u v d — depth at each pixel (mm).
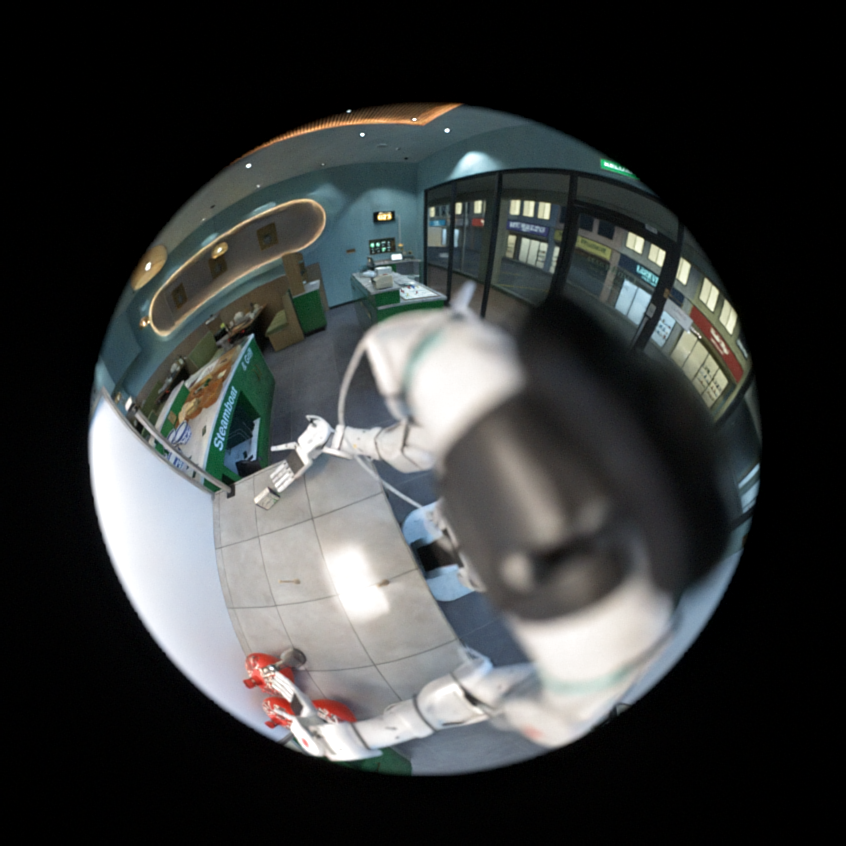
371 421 1791
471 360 111
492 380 101
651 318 597
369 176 1245
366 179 1296
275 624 353
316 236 2038
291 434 1714
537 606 58
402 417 292
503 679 126
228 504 582
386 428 556
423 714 99
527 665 133
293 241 1886
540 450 75
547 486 70
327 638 367
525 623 62
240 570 439
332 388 2048
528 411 83
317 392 2023
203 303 1561
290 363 2404
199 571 297
